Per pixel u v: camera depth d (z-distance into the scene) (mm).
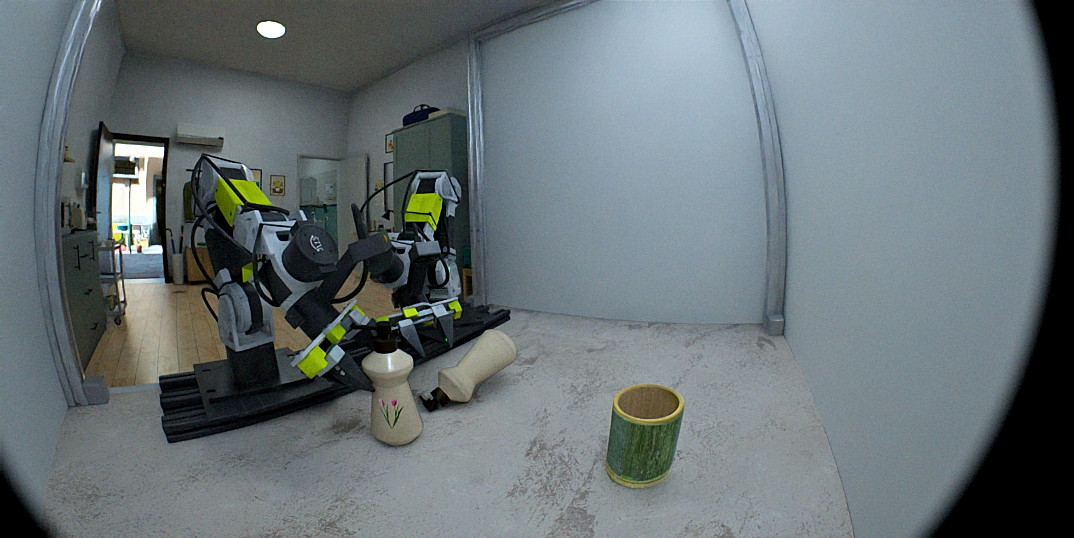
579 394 446
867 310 171
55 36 168
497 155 1034
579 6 880
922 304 88
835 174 272
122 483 97
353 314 404
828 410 195
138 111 3017
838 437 149
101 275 1621
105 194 2399
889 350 117
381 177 5305
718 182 650
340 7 3346
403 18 3779
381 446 322
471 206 1034
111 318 1599
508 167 1007
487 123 1065
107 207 2496
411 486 253
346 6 3347
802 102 366
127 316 1775
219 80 4120
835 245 271
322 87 5688
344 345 595
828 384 218
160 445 187
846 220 242
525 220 960
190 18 2736
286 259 323
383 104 5414
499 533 189
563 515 206
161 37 2859
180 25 2788
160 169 6908
